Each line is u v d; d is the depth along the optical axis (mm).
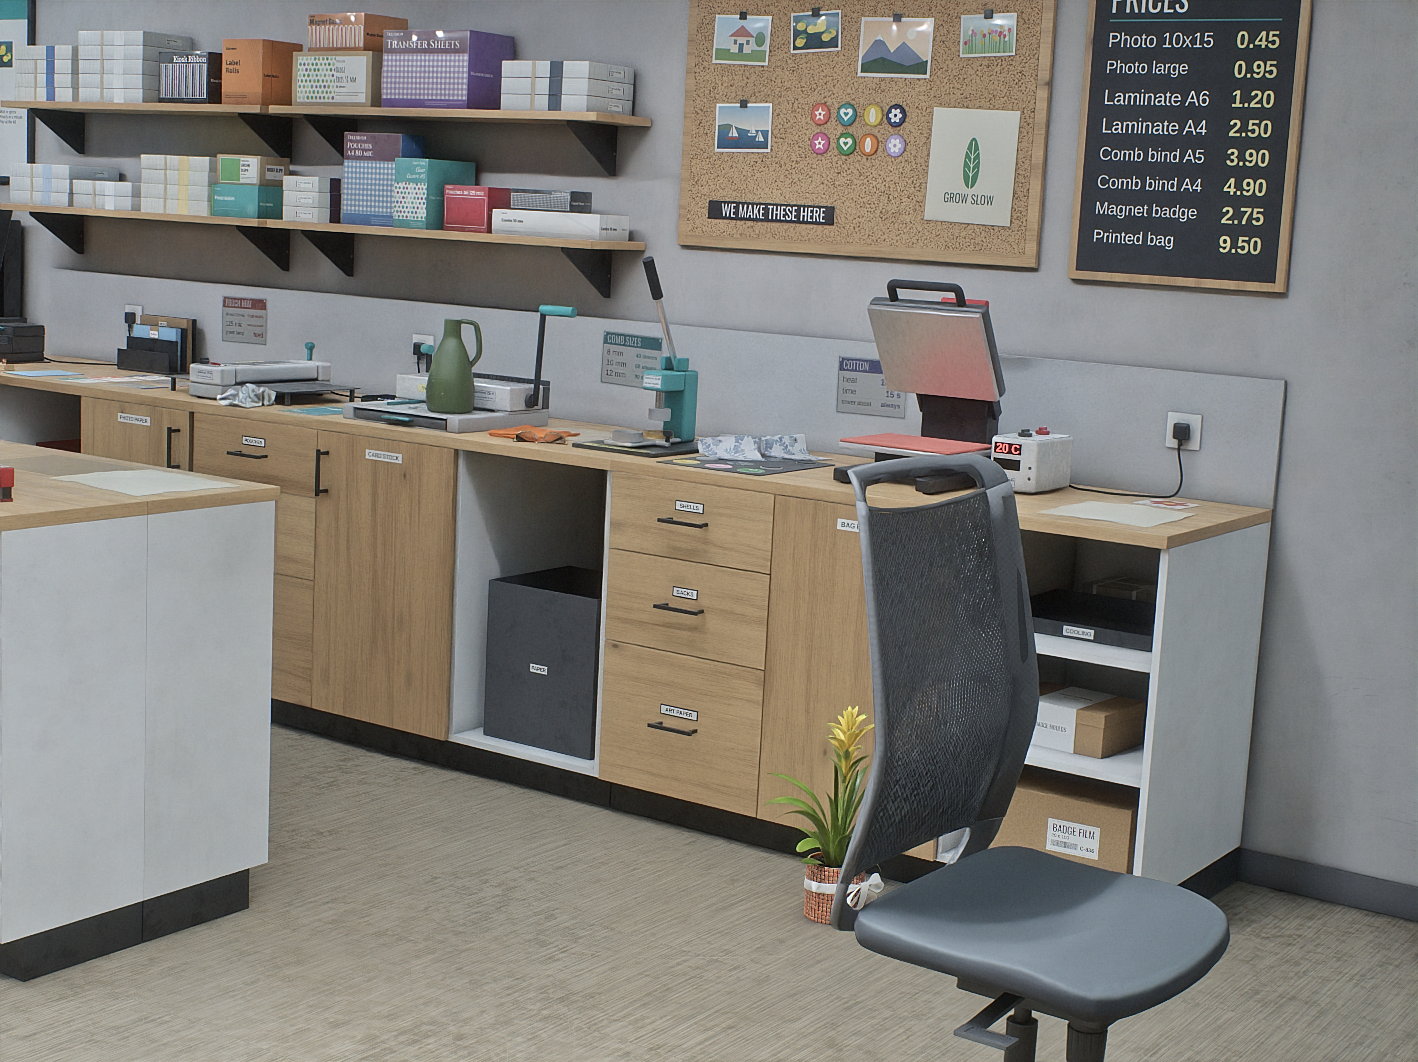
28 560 3767
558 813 5155
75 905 3960
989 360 4791
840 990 4069
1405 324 4569
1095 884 3298
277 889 4480
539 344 5596
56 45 7032
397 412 5743
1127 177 4880
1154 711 4311
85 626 3895
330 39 6023
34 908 3879
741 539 4835
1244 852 4886
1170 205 4827
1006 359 5110
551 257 5907
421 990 3952
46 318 7197
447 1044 3706
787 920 4460
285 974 3995
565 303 5894
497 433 5375
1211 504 4794
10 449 4621
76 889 3957
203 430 5840
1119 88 4870
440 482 5351
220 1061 3579
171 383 6132
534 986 4004
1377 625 4668
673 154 5635
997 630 3355
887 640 3078
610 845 4919
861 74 5255
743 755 4891
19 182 6845
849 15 5261
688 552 4925
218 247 6676
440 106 5789
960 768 3259
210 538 4128
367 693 5572
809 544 4730
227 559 4173
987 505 3352
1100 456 4993
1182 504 4755
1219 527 4489
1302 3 4608
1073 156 4976
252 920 4281
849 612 4687
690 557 4923
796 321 5463
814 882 4450
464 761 5490
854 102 5277
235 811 4281
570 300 5883
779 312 5490
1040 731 4591
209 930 4209
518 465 5524
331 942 4180
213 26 6594
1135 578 4964
